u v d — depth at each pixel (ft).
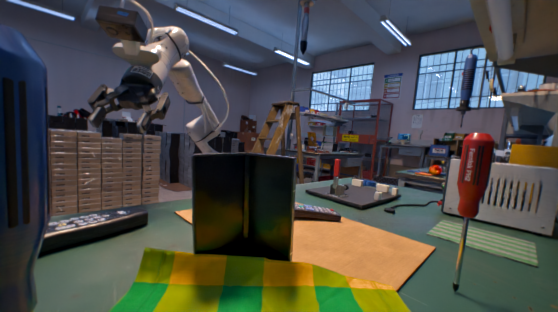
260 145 9.724
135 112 22.264
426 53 16.990
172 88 24.290
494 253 1.407
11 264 0.227
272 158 0.922
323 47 21.246
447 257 1.329
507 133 8.563
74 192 6.208
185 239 1.298
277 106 9.783
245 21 17.490
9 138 0.210
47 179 0.252
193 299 0.830
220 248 0.968
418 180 5.235
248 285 0.898
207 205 0.912
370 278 1.039
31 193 0.231
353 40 19.294
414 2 13.586
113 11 1.399
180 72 2.252
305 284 0.911
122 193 7.002
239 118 30.409
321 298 0.868
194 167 0.863
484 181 0.913
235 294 0.865
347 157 11.477
